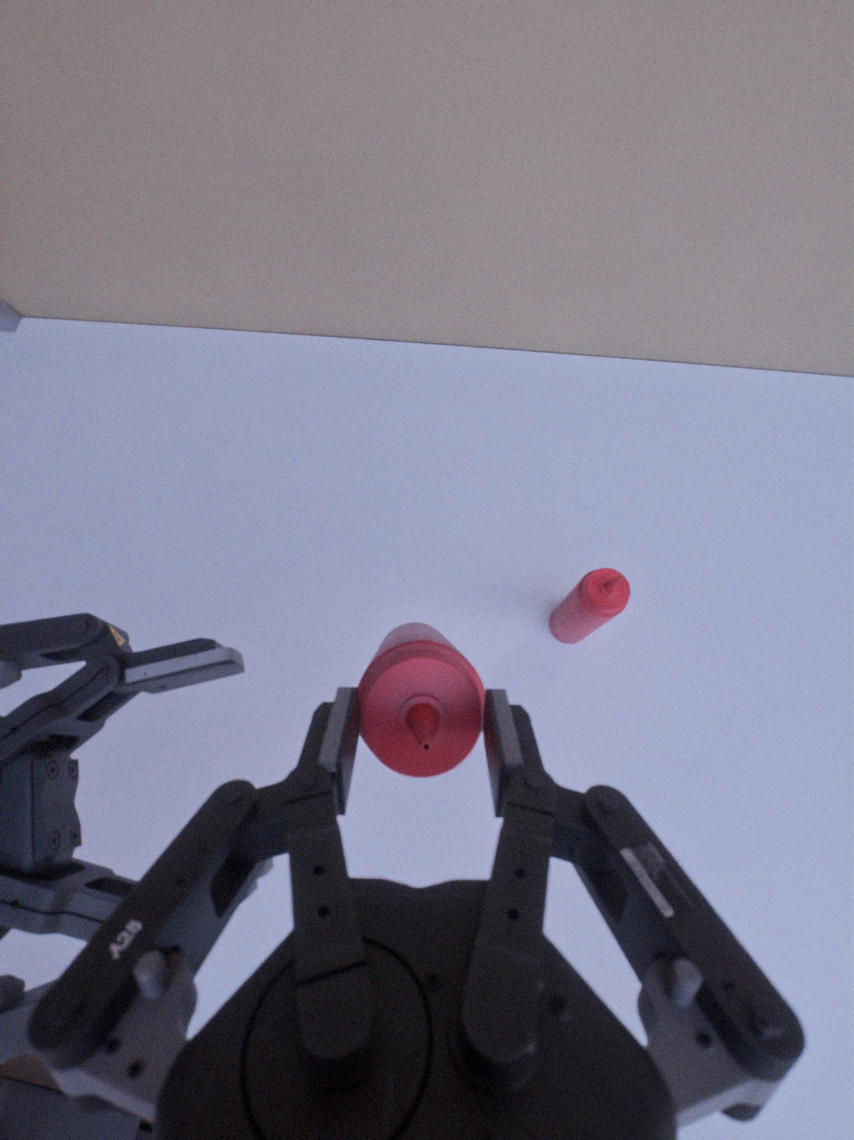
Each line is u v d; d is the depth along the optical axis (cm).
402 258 67.6
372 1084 7.7
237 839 12.0
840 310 65.5
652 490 71.3
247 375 81.5
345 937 9.1
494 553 69.5
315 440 76.9
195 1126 7.2
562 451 74.0
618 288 67.3
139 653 18.4
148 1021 8.9
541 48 45.0
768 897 55.0
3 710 66.1
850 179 51.2
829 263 59.8
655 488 71.4
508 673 64.2
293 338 83.5
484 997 8.1
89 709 18.9
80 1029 8.2
